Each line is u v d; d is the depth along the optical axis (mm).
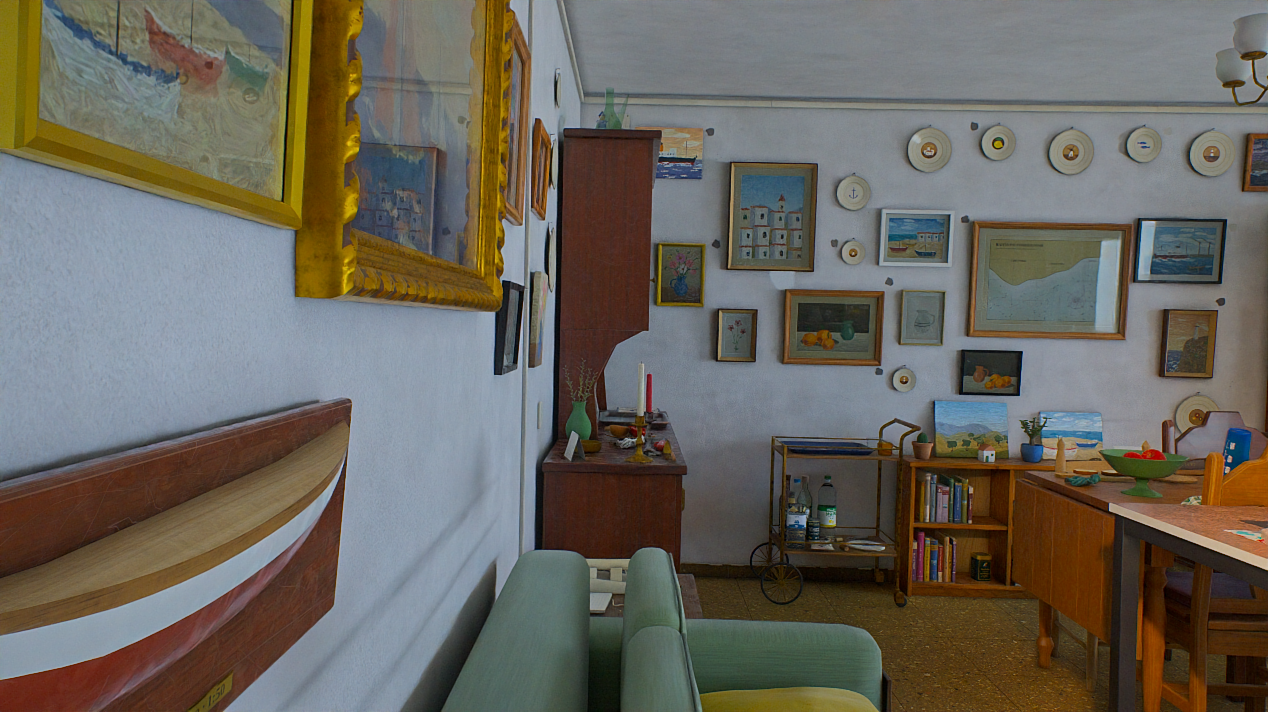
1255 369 4669
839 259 4649
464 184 1485
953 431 4635
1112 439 4684
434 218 1277
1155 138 4611
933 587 4458
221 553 479
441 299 1164
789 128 4623
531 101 2395
